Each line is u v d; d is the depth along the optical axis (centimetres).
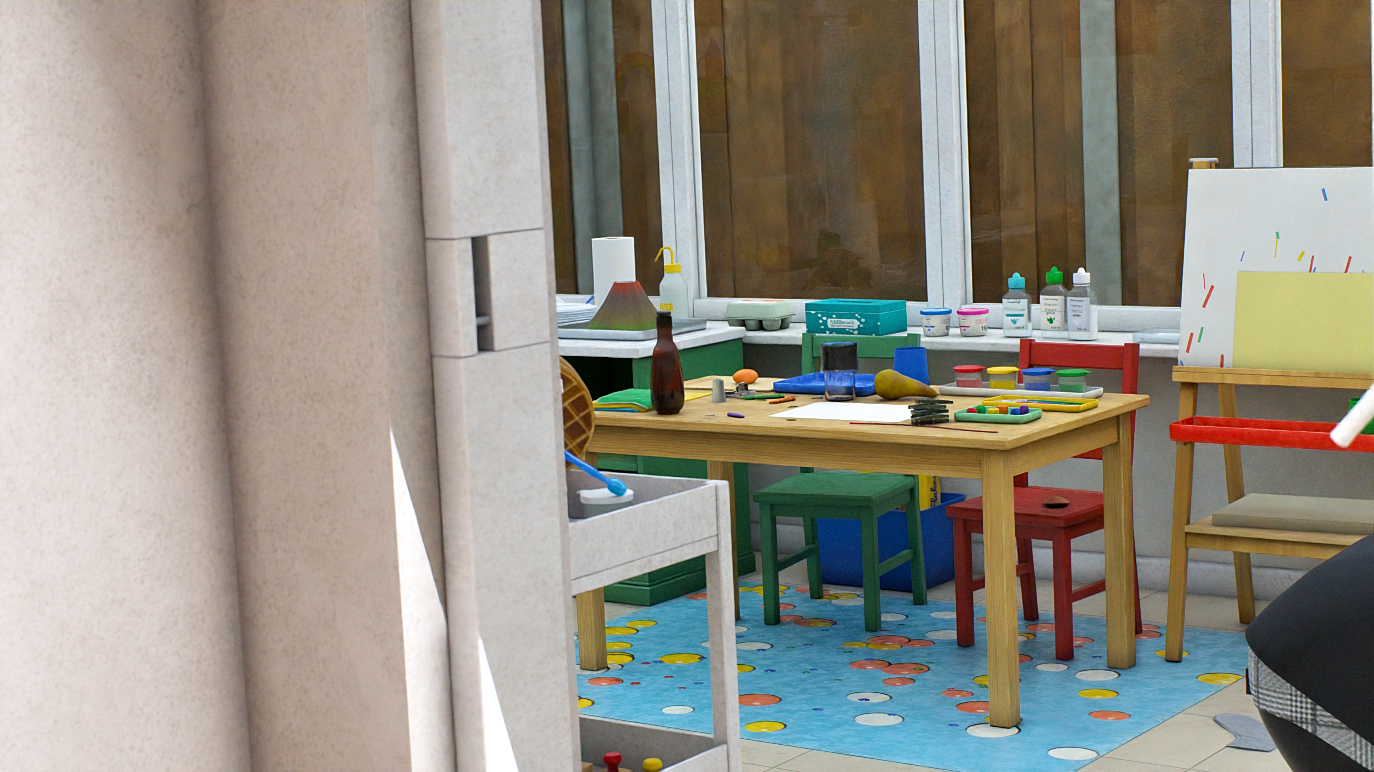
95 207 221.9
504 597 230.6
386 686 227.5
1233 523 492.7
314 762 234.8
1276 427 485.0
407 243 223.7
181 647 232.4
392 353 222.6
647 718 473.3
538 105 238.1
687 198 638.1
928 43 588.5
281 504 232.8
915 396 499.2
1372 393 169.9
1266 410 544.7
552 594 236.5
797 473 623.6
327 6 220.5
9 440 215.1
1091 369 569.5
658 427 490.1
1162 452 561.4
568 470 286.2
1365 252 475.7
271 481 233.2
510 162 228.9
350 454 226.3
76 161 219.9
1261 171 489.3
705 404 506.6
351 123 220.6
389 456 223.3
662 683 500.0
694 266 641.6
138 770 228.7
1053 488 529.9
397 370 223.3
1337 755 345.1
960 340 567.1
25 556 217.0
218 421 235.1
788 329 608.4
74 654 221.9
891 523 574.2
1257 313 488.3
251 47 227.0
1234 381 488.2
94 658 223.8
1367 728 340.8
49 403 218.5
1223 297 493.0
